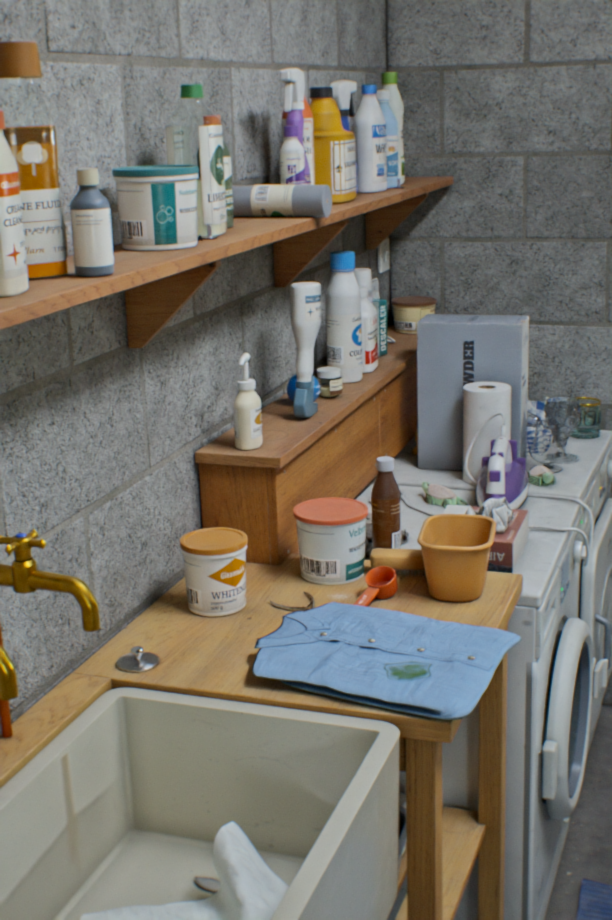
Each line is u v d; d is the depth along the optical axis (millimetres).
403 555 2261
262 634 2042
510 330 2923
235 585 2112
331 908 1470
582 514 2887
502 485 2646
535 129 3292
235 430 2320
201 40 2247
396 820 1751
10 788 1623
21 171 1555
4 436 1722
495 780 2337
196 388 2318
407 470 3071
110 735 1847
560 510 2742
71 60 1830
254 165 2521
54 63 1784
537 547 2523
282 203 2317
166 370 2193
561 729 2457
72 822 1750
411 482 2979
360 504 2284
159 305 2007
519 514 2532
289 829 1831
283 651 1904
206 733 1837
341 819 1529
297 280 2804
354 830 1541
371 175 2867
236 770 1836
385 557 2262
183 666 1935
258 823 1846
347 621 2008
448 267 3466
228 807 1857
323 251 2965
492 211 3385
